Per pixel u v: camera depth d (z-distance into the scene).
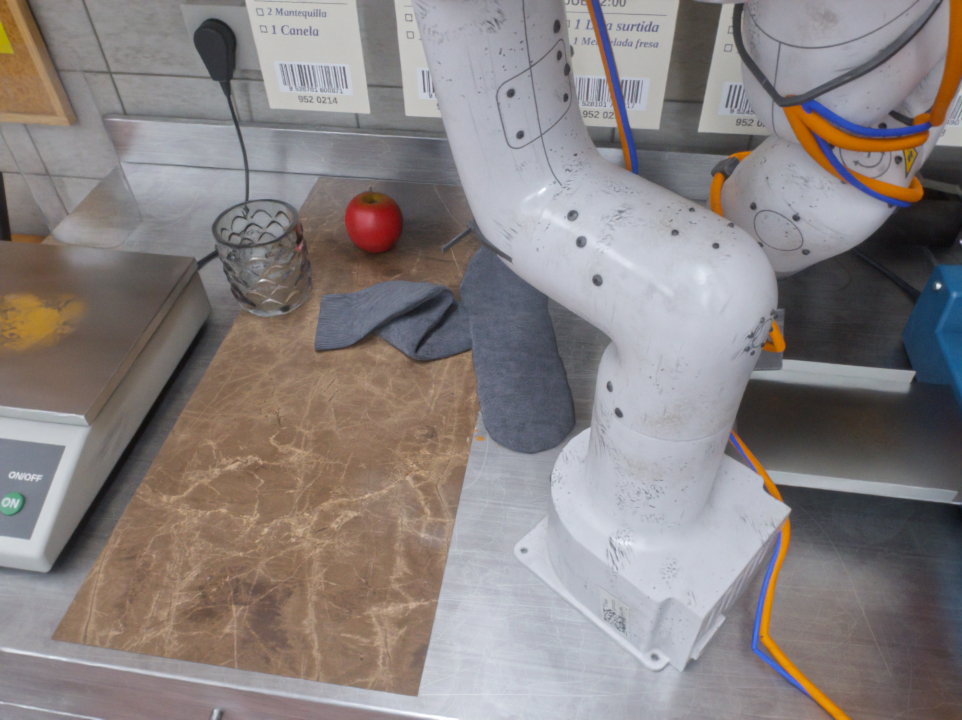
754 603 0.518
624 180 0.381
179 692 0.509
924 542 0.549
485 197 0.392
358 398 0.662
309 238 0.834
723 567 0.455
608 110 0.526
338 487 0.594
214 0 0.788
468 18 0.316
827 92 0.313
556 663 0.492
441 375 0.679
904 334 0.684
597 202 0.373
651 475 0.424
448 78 0.340
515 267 0.416
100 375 0.584
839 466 0.538
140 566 0.549
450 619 0.515
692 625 0.444
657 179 0.861
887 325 0.714
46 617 0.524
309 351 0.706
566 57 0.370
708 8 0.741
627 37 0.489
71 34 0.871
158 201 0.898
